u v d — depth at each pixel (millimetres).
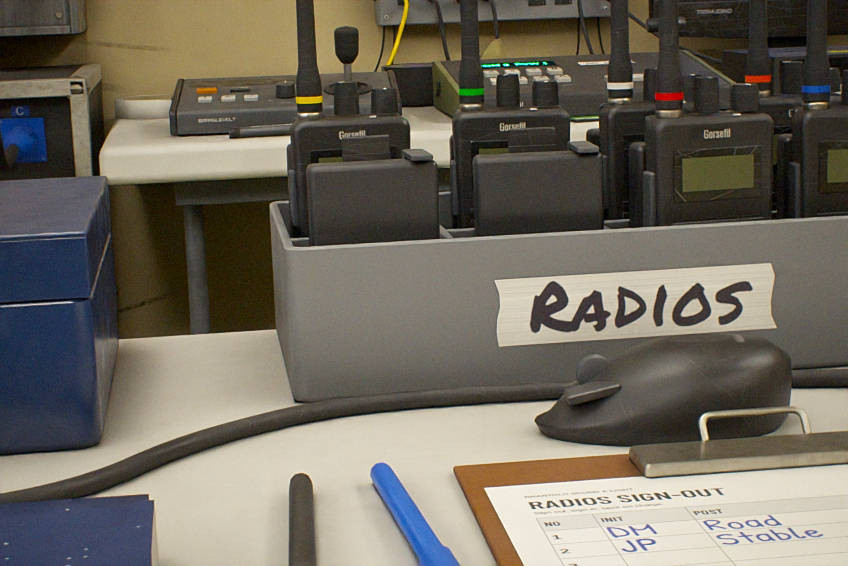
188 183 1890
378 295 707
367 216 723
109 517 506
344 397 714
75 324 646
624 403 635
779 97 816
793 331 737
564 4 2419
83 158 2055
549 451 634
